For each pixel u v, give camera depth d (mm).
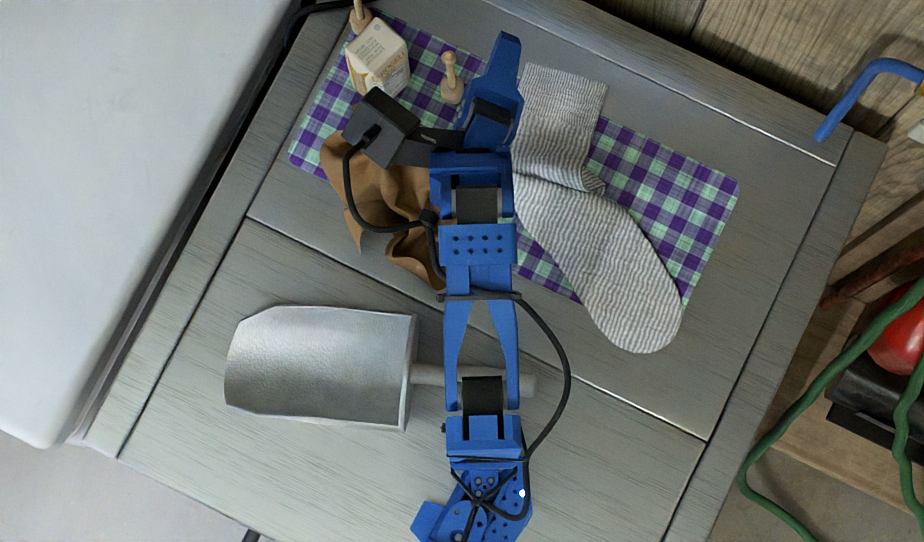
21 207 1401
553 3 1327
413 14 1326
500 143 1071
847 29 1196
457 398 1023
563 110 1306
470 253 1013
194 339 1280
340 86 1314
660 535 1252
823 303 1891
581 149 1293
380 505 1256
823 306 1896
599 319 1277
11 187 1404
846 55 1246
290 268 1289
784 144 1306
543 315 1282
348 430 1266
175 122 1414
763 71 1370
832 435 1886
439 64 1317
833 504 2194
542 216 1283
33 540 2189
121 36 1428
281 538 1252
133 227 1397
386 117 1034
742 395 1270
